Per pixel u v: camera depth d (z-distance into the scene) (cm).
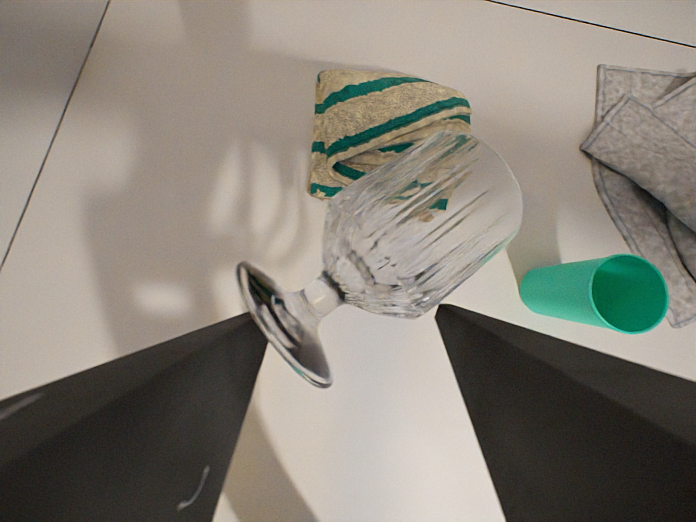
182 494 5.1
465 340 8.2
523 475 5.4
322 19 34.5
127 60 33.7
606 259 21.2
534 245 31.3
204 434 5.9
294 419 29.0
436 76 33.7
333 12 34.6
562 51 34.2
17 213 30.9
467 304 30.5
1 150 28.4
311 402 29.2
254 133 32.7
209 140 32.6
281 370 29.6
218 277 30.7
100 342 29.8
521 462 5.5
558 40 34.4
